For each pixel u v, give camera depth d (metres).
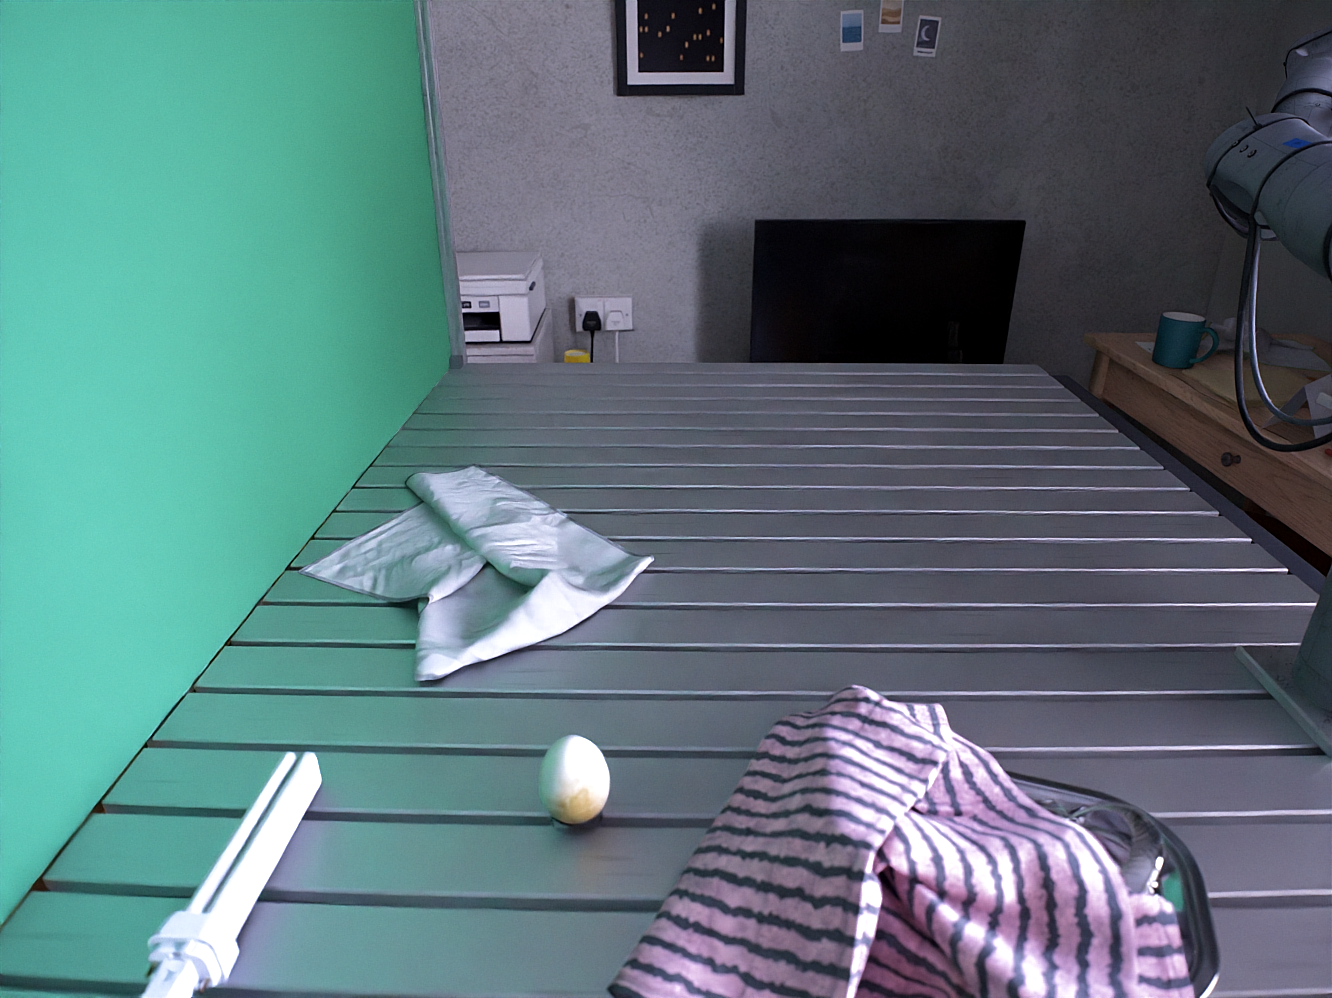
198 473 0.638
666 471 0.978
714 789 0.536
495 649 0.649
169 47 0.588
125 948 0.431
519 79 1.990
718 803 0.525
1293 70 0.919
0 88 0.437
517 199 2.110
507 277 1.828
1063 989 0.363
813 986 0.384
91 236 0.514
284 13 0.762
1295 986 0.407
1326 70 0.877
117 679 0.543
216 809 0.523
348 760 0.559
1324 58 0.894
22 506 0.461
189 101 0.616
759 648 0.677
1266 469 1.367
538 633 0.670
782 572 0.783
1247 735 0.573
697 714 0.600
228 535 0.682
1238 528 0.846
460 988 0.415
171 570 0.604
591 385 1.266
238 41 0.683
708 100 2.021
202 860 0.483
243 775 0.546
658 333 2.270
